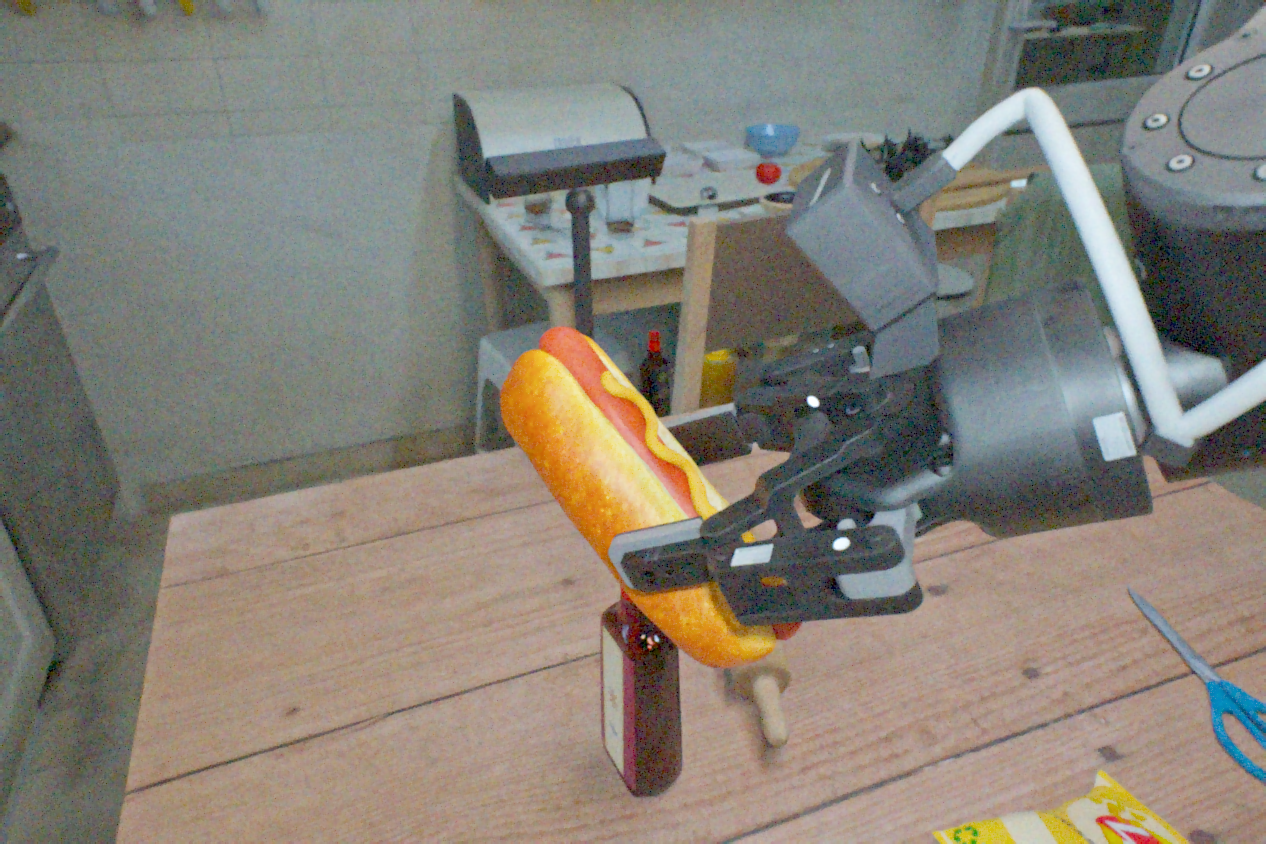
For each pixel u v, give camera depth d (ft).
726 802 1.739
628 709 1.625
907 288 0.773
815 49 7.129
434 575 2.380
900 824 1.696
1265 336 0.660
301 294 6.476
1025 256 3.967
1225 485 7.006
